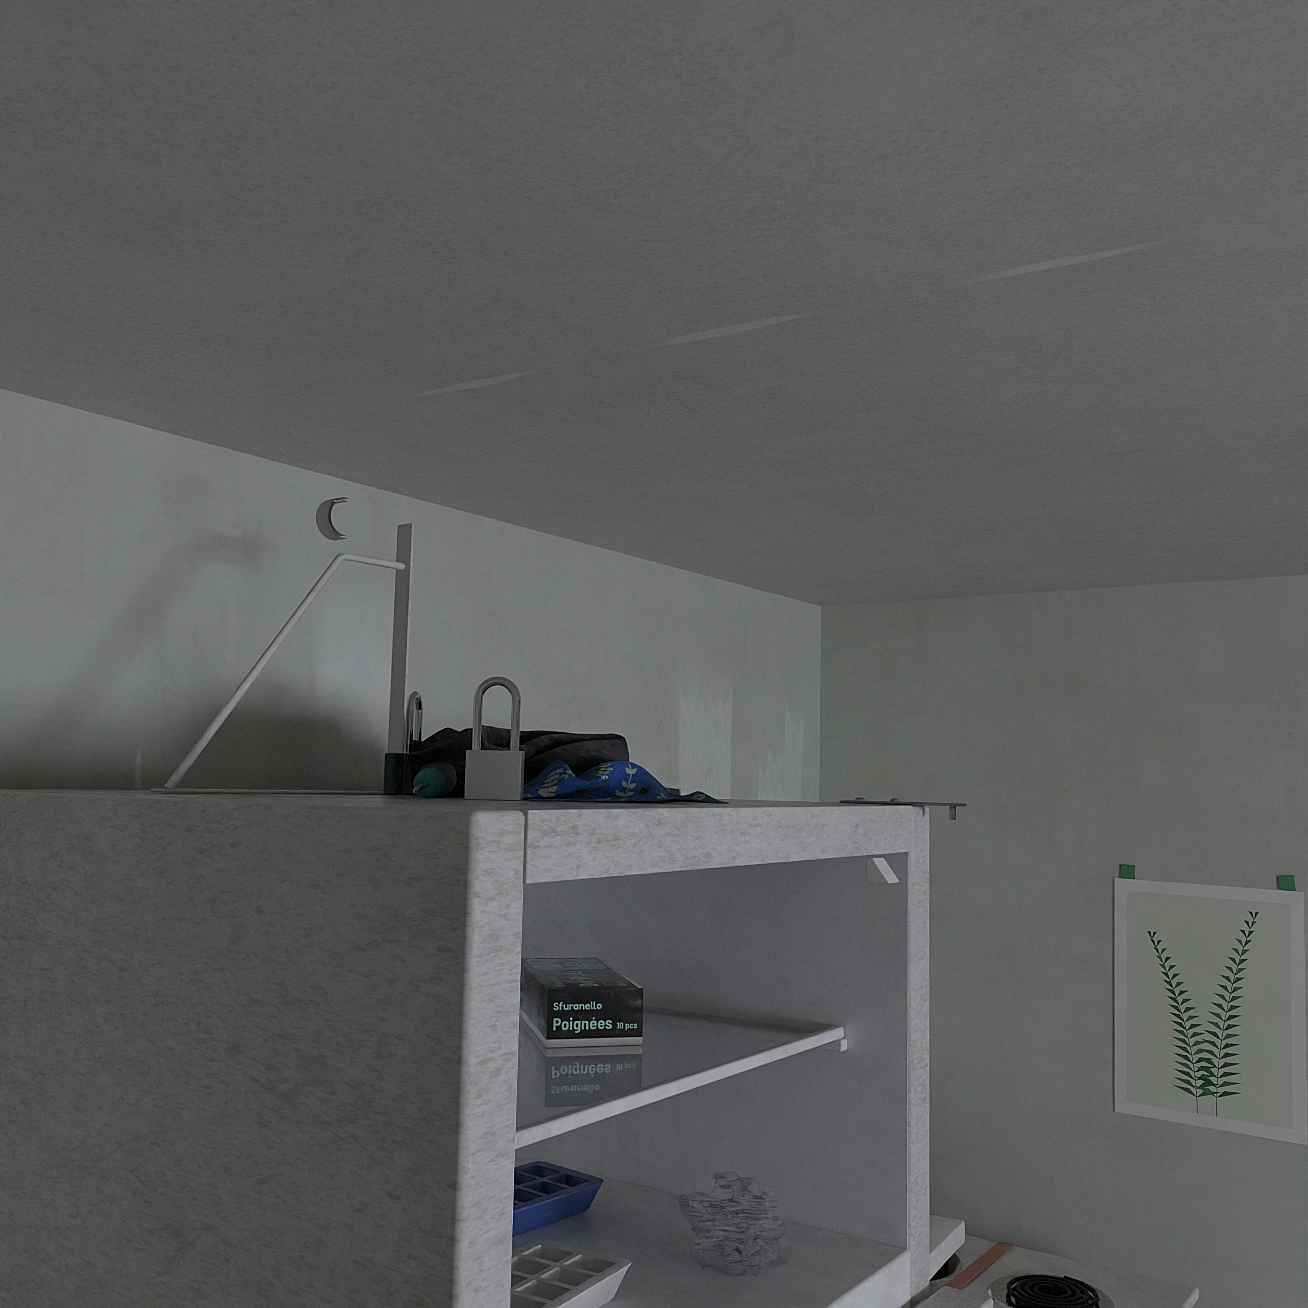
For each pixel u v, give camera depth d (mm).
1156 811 2256
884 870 1236
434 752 1182
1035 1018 2341
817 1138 1353
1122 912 2271
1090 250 877
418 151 757
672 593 2208
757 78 671
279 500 1523
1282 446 1363
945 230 850
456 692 1759
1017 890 2381
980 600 2472
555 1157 1540
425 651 1713
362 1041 823
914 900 1325
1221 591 2230
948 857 2461
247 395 1256
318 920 856
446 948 790
